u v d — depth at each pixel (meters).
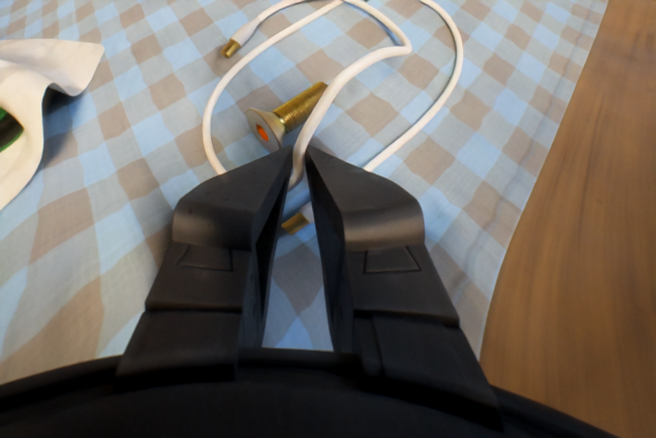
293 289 0.106
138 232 0.124
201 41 0.229
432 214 0.127
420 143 0.161
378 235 0.053
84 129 0.169
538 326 0.100
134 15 0.253
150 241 0.121
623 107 0.161
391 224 0.054
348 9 0.248
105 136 0.167
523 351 0.096
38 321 0.101
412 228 0.053
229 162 0.160
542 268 0.109
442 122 0.169
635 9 0.230
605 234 0.118
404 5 0.248
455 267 0.108
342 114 0.181
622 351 0.099
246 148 0.167
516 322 0.100
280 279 0.109
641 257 0.114
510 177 0.134
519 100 0.170
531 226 0.118
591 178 0.132
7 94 0.132
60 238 0.117
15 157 0.148
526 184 0.130
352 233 0.054
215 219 0.056
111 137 0.167
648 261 0.114
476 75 0.192
